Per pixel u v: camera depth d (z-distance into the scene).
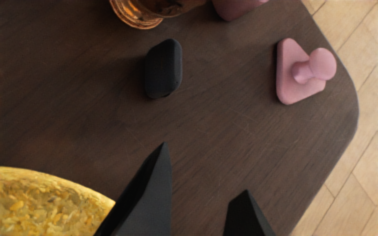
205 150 0.475
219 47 0.510
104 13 0.444
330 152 0.570
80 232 0.287
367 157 1.786
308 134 0.556
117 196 0.417
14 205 0.270
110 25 0.445
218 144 0.485
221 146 0.486
